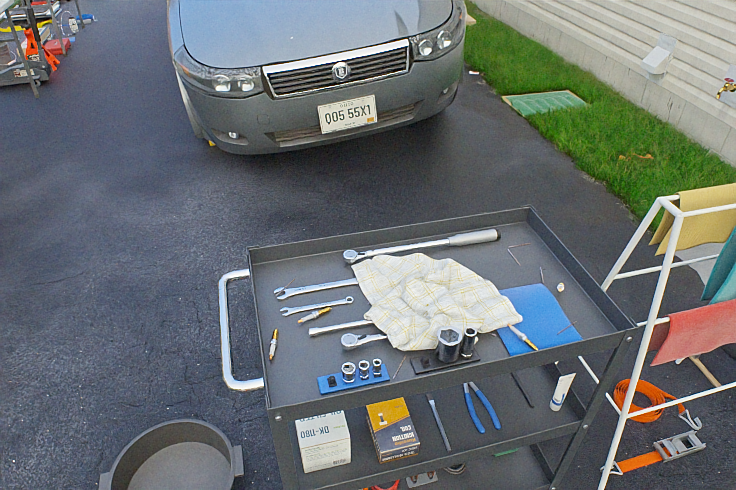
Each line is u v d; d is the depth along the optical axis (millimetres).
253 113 2668
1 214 2699
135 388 1852
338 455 1112
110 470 1494
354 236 1227
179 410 1785
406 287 1074
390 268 1168
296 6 2783
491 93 4050
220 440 1608
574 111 3573
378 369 935
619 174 3039
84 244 2505
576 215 2747
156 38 5120
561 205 2820
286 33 2653
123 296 2225
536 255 1236
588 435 1724
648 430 1737
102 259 2417
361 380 939
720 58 3134
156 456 1643
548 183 2999
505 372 962
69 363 1933
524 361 956
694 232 1142
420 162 3169
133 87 4094
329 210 2754
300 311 1080
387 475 1091
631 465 1635
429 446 1177
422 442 1185
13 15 5634
